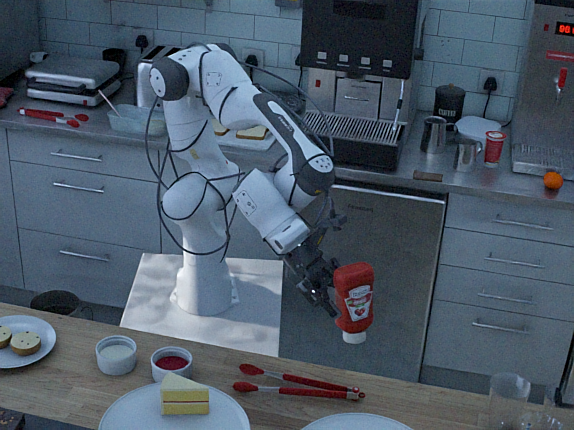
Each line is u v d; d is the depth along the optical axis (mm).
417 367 3173
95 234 3301
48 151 3178
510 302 2998
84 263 3380
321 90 3008
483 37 3175
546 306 2970
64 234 3338
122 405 1658
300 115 3264
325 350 3238
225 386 1888
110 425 1608
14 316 2042
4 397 1818
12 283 3524
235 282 2472
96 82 3197
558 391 3224
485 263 2952
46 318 2075
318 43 2775
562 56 2846
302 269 1797
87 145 3124
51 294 3292
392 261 2991
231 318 2318
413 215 2890
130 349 1948
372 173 2856
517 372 3124
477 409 1852
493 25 3145
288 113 1880
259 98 1871
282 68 3426
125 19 3491
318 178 1800
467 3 3132
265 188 1808
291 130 1842
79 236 3325
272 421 1796
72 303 3302
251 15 3355
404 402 1865
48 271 3445
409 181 2836
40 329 2017
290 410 1828
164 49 3283
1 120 3118
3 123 3122
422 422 1811
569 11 2773
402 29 2687
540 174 2879
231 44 3431
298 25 3328
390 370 3208
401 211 2894
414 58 2775
